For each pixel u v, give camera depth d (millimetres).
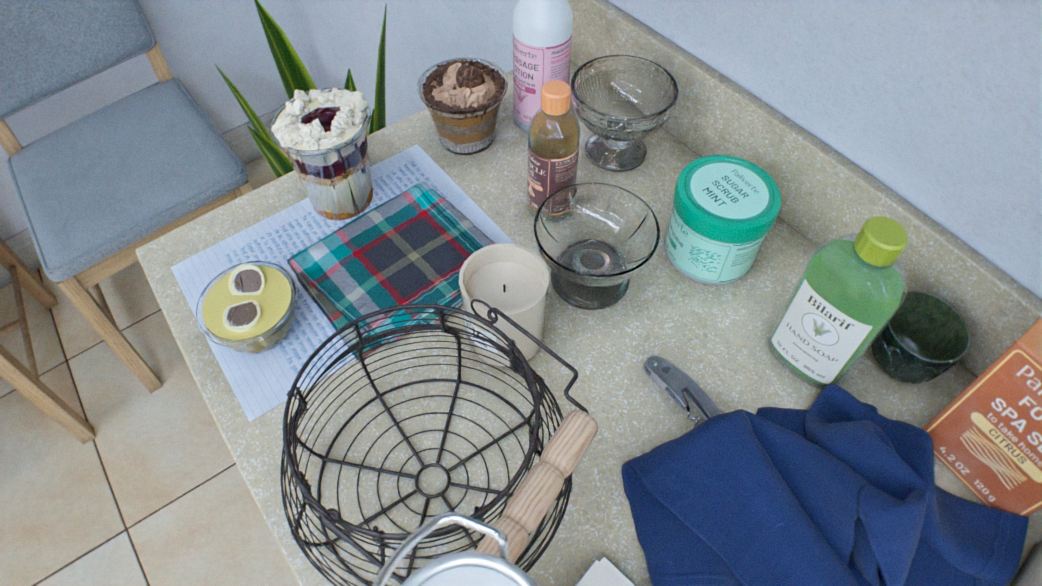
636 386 568
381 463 529
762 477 477
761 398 558
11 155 1407
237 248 666
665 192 703
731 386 566
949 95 482
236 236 676
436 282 625
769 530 462
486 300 542
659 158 735
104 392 1581
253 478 522
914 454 491
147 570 1327
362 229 665
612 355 586
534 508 387
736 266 608
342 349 593
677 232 612
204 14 1673
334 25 1593
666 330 601
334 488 517
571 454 407
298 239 672
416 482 516
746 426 500
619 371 576
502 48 1002
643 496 504
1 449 1487
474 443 539
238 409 559
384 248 651
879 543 429
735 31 626
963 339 524
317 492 513
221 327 560
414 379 575
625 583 458
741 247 584
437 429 547
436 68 720
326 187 639
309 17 1730
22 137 1573
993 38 432
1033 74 421
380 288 622
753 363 579
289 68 976
